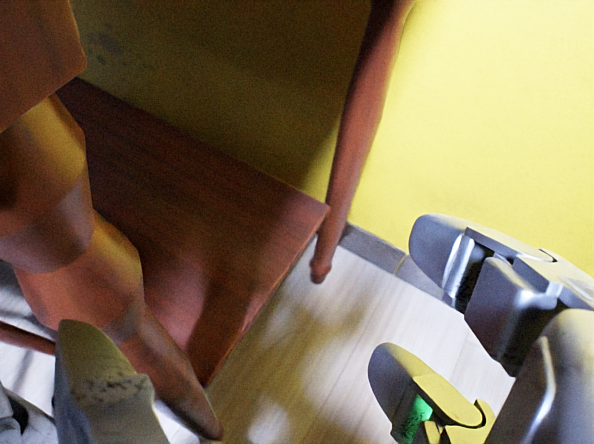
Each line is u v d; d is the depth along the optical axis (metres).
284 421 0.742
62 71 0.093
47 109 0.103
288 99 0.718
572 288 0.087
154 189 0.637
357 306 0.882
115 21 0.803
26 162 0.099
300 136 0.771
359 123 0.508
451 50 0.504
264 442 0.719
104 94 0.747
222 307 0.542
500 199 0.628
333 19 0.560
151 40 0.790
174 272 0.563
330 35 0.582
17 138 0.095
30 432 0.434
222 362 0.504
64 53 0.091
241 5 0.622
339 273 0.922
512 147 0.554
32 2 0.076
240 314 0.539
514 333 0.093
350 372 0.803
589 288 0.089
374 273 0.929
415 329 0.863
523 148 0.545
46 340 0.682
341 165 0.580
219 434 0.653
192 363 0.498
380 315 0.874
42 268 0.135
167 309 0.533
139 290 0.185
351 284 0.909
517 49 0.457
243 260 0.583
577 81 0.441
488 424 0.124
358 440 0.733
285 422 0.741
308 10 0.570
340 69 0.617
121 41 0.841
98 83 1.015
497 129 0.547
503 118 0.531
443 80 0.540
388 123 0.643
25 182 0.101
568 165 0.523
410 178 0.701
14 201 0.101
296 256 0.595
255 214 0.627
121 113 0.722
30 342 0.636
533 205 0.601
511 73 0.482
